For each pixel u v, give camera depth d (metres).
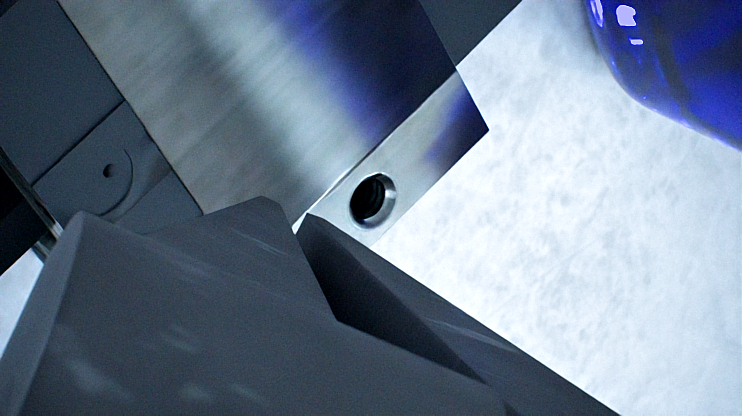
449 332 0.133
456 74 0.225
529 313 0.285
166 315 0.080
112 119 0.201
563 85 0.273
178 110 0.205
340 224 0.223
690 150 0.293
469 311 0.277
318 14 0.211
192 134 0.207
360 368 0.083
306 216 0.155
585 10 0.270
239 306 0.082
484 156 0.269
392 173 0.225
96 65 0.198
